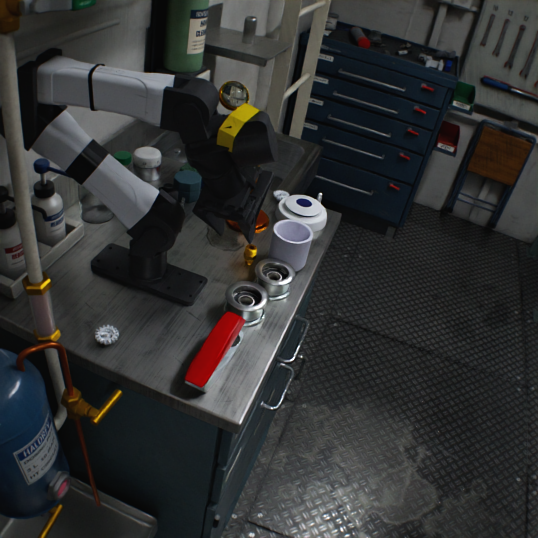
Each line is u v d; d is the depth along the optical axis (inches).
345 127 93.64
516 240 115.55
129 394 29.38
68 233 35.69
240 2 56.33
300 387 72.95
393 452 66.56
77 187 38.57
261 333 31.83
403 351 81.65
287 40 57.08
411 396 74.63
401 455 66.35
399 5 95.16
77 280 32.64
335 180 100.95
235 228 39.55
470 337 86.73
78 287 32.17
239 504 57.72
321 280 92.10
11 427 19.46
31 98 24.61
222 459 31.41
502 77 92.77
